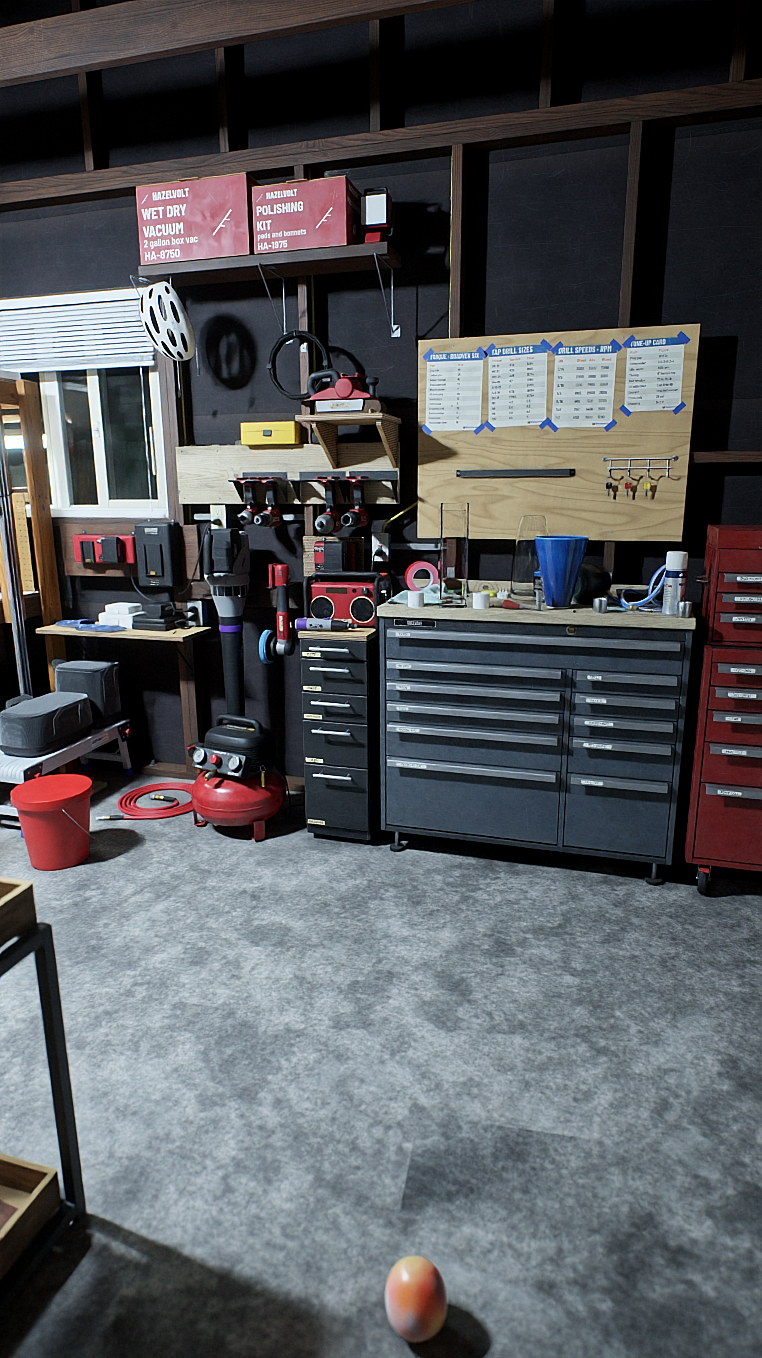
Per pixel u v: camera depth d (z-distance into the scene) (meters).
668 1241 1.413
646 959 2.260
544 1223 1.448
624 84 2.626
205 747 3.092
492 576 3.139
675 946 2.323
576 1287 1.332
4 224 3.388
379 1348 1.239
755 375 2.715
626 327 2.715
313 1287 1.334
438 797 2.812
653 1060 1.860
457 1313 1.291
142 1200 1.499
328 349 2.997
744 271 2.653
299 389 3.186
